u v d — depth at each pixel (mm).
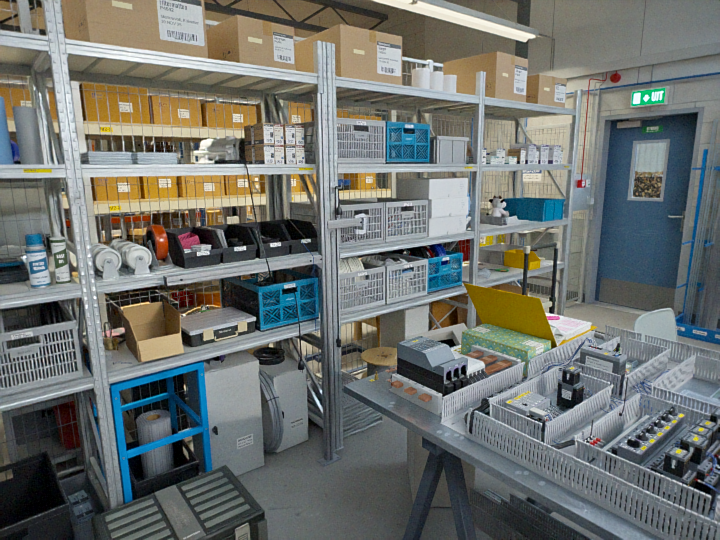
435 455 1413
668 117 4987
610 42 5178
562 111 3770
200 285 5174
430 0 4277
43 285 1807
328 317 2531
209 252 2180
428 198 2998
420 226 2996
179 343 2129
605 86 5278
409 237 2947
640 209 5315
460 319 4124
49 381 1847
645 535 947
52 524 1950
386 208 2794
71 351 1880
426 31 7098
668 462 1008
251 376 2530
